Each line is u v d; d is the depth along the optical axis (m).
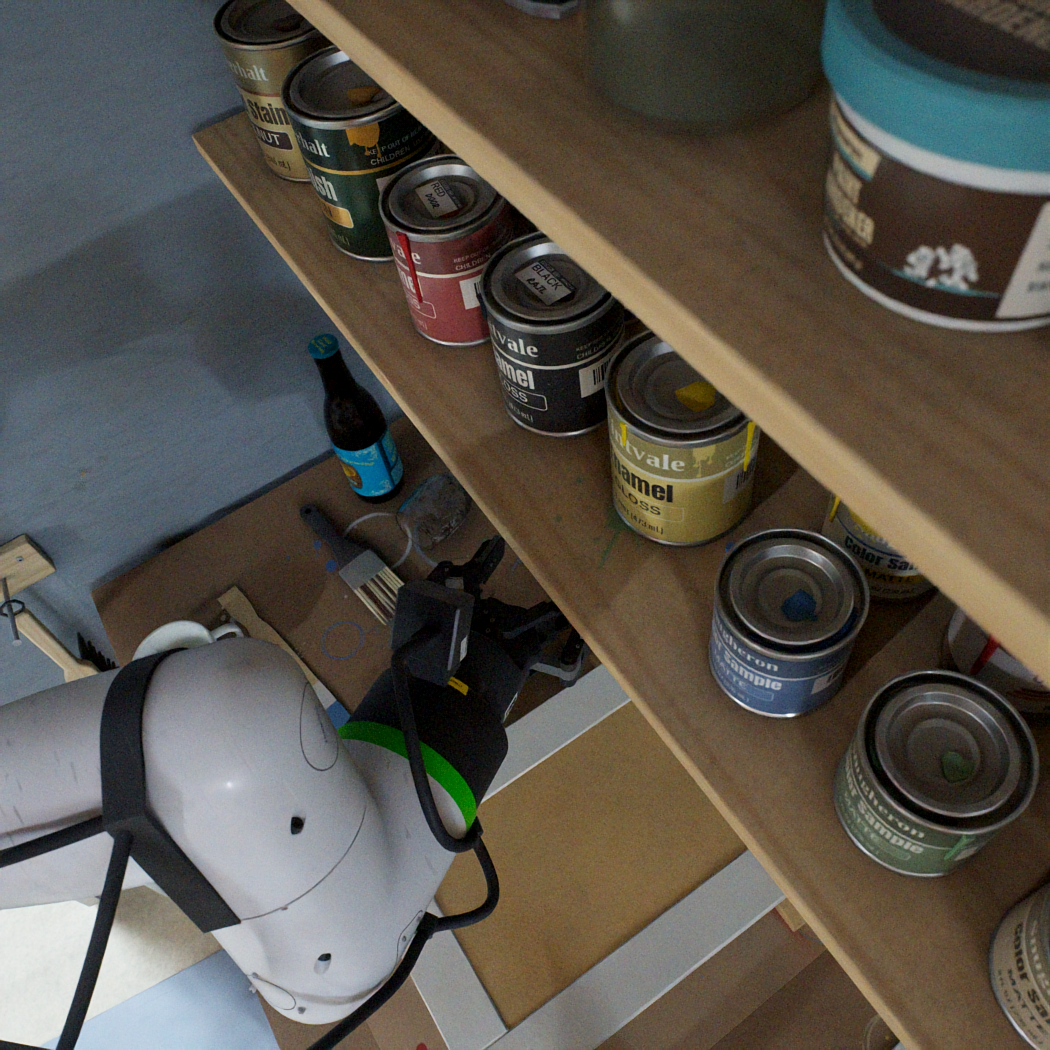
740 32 0.315
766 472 0.578
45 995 1.770
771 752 0.478
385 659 1.077
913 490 0.204
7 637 1.182
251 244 1.006
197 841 0.409
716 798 0.471
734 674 0.472
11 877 0.415
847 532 0.492
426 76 0.322
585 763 0.945
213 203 0.951
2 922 1.858
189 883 0.420
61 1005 1.757
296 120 0.652
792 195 0.264
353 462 1.130
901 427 0.214
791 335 0.234
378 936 0.484
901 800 0.390
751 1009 0.834
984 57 0.184
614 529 0.567
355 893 0.466
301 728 0.428
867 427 0.215
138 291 0.969
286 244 0.761
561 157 0.286
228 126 0.871
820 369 0.226
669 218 0.264
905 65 0.182
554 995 0.828
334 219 0.715
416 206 0.617
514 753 0.956
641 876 0.877
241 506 1.259
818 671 0.443
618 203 0.271
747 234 0.257
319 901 0.450
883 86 0.187
